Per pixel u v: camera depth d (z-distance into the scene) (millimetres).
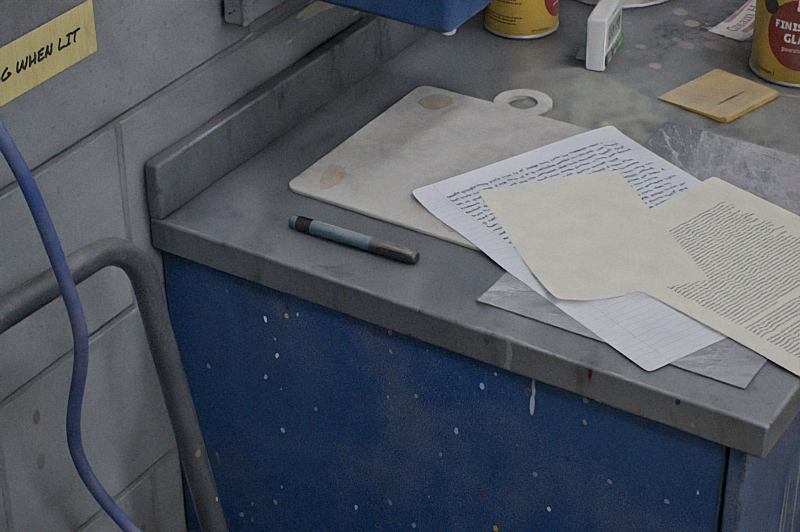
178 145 1782
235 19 1791
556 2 2113
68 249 1699
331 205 1802
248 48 1859
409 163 1861
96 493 1656
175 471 1965
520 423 1668
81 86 1649
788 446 1661
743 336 1602
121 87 1699
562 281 1679
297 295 1725
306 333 1765
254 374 1833
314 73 1941
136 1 1682
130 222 1770
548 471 1677
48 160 1638
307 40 1949
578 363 1579
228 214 1789
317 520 1885
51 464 1770
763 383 1551
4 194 1600
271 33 1887
